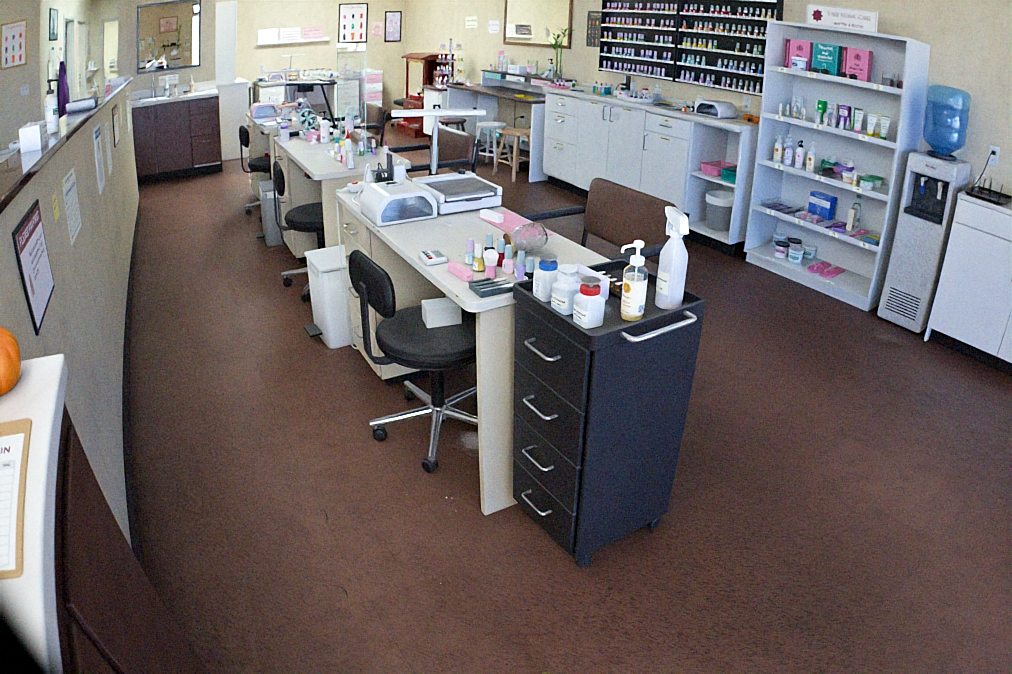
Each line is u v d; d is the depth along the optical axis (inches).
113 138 114.51
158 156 210.64
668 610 56.25
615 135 189.32
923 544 61.21
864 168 138.31
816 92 146.06
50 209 49.45
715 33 167.03
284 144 132.80
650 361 56.47
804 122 137.06
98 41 317.77
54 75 208.79
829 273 142.32
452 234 78.28
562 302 56.32
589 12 214.67
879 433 86.04
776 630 52.12
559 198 209.15
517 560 63.34
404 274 92.20
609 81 212.54
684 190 169.85
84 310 61.27
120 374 79.54
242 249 149.95
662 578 60.96
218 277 131.77
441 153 145.31
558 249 74.87
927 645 45.46
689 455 83.28
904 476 75.11
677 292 58.09
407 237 76.41
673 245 57.13
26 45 171.06
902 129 116.57
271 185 151.45
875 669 44.24
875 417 90.43
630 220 94.61
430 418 89.33
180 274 131.33
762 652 49.41
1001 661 39.43
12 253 34.16
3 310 29.95
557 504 60.38
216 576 53.16
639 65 197.65
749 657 48.97
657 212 90.19
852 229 138.14
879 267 127.00
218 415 82.64
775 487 75.73
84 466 22.46
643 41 193.04
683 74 182.40
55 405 19.26
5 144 176.62
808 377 103.66
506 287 62.32
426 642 50.59
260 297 123.83
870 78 128.27
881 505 69.85
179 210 179.56
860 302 132.16
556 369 56.25
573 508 57.96
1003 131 106.06
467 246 68.23
